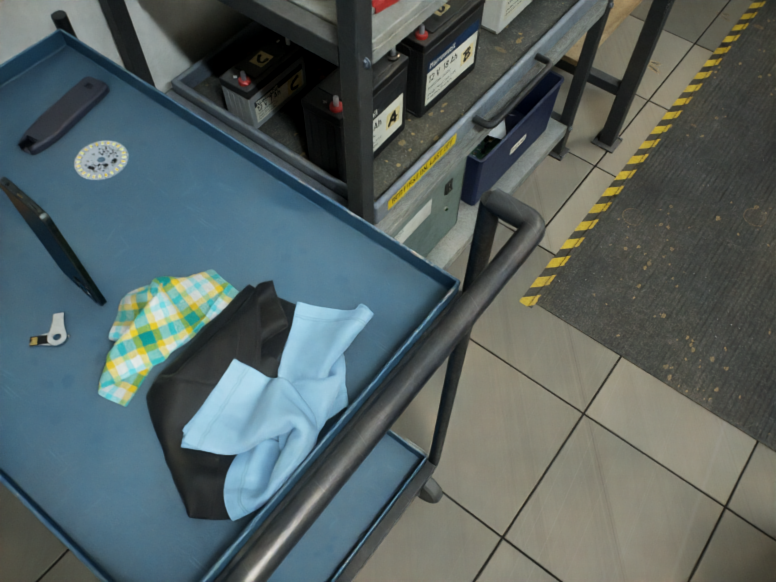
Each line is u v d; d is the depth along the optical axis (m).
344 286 0.778
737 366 1.581
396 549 1.355
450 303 0.760
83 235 0.808
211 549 0.625
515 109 1.835
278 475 0.626
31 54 0.950
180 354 0.714
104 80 0.949
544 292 1.675
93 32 1.132
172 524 0.636
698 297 1.679
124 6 1.104
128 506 0.643
